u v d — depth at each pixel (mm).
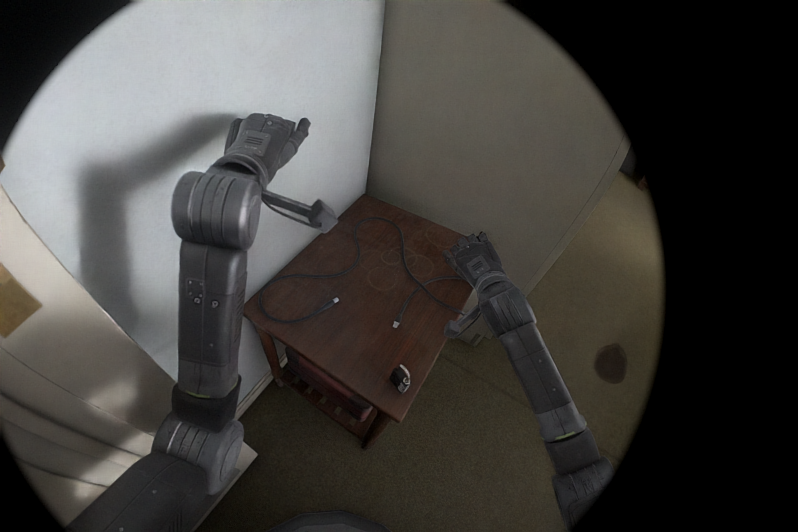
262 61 457
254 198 276
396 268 790
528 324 440
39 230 318
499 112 634
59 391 278
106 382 328
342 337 668
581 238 1612
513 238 817
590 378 1106
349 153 828
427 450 984
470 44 573
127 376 352
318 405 986
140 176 396
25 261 204
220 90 427
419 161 844
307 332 677
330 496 909
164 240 481
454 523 846
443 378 1138
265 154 344
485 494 890
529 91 566
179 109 392
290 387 1033
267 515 877
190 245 279
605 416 1006
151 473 285
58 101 267
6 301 199
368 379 609
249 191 262
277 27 441
